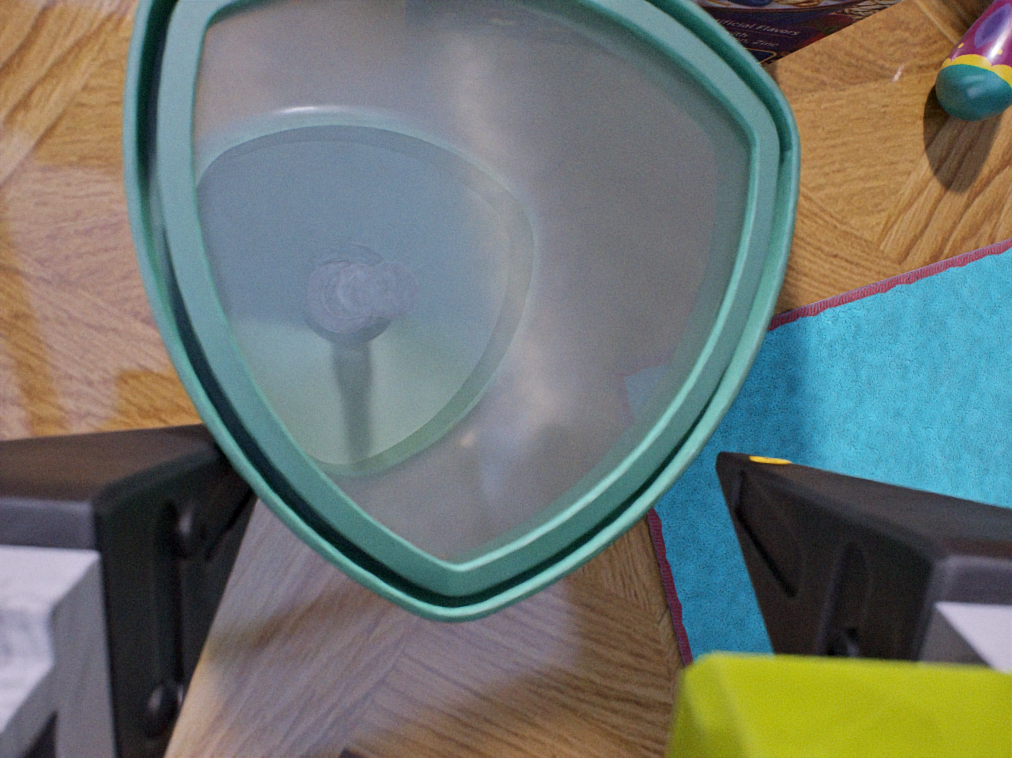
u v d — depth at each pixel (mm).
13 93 253
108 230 265
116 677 69
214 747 288
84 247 263
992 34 332
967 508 87
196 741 286
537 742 326
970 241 371
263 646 291
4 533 64
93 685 65
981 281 370
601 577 329
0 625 57
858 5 261
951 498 94
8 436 261
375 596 301
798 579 96
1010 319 377
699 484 334
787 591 98
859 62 345
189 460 85
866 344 354
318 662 297
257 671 291
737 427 338
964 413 373
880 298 354
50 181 259
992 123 369
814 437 350
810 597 90
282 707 294
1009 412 381
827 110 342
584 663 330
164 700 78
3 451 79
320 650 297
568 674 328
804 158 341
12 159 255
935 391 367
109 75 261
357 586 299
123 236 266
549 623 323
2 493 64
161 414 274
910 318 360
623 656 335
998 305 374
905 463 365
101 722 67
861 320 352
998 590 67
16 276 258
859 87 346
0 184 254
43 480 67
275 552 289
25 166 256
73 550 64
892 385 360
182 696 87
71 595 60
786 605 97
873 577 77
